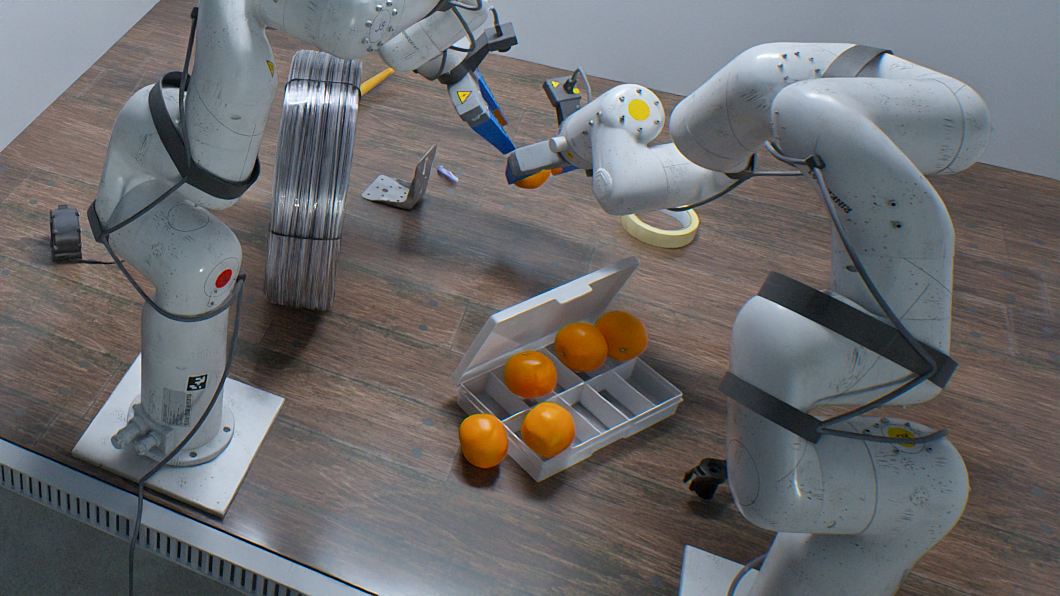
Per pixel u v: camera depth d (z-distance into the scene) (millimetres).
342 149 1339
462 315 1529
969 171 1791
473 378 1386
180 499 1280
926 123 969
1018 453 1331
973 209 1711
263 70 1107
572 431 1274
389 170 1803
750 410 956
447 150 1848
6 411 1394
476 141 1868
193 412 1287
